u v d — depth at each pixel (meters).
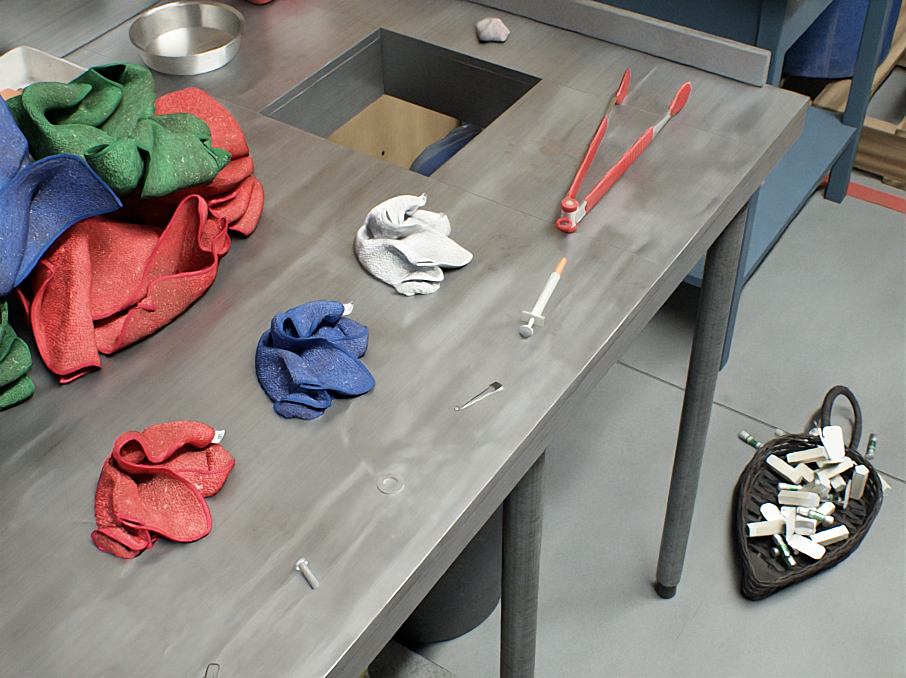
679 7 1.830
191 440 0.907
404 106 2.062
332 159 1.216
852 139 2.476
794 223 2.537
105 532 0.852
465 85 1.394
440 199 1.163
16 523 0.878
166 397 0.971
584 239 1.114
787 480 2.001
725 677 1.747
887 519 1.955
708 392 1.546
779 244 2.486
